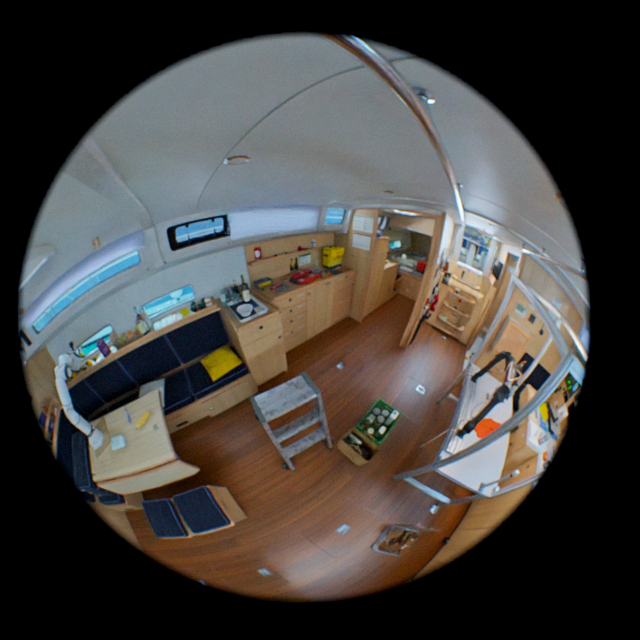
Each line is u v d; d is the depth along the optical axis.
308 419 1.112
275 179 0.722
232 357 1.605
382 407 1.550
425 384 1.794
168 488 0.710
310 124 0.211
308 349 2.427
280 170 0.575
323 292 2.255
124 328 1.164
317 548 0.446
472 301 2.094
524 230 0.272
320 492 0.955
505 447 0.352
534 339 0.634
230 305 1.697
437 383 1.769
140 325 1.102
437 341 2.423
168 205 0.643
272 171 0.577
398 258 3.820
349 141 0.286
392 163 0.393
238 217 1.223
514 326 0.836
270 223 1.488
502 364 1.082
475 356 1.073
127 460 0.423
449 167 0.173
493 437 0.263
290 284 2.080
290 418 1.596
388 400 1.697
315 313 2.344
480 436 0.565
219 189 0.700
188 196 0.639
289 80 0.065
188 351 1.537
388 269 2.868
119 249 0.640
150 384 1.203
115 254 0.633
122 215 0.402
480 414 0.535
